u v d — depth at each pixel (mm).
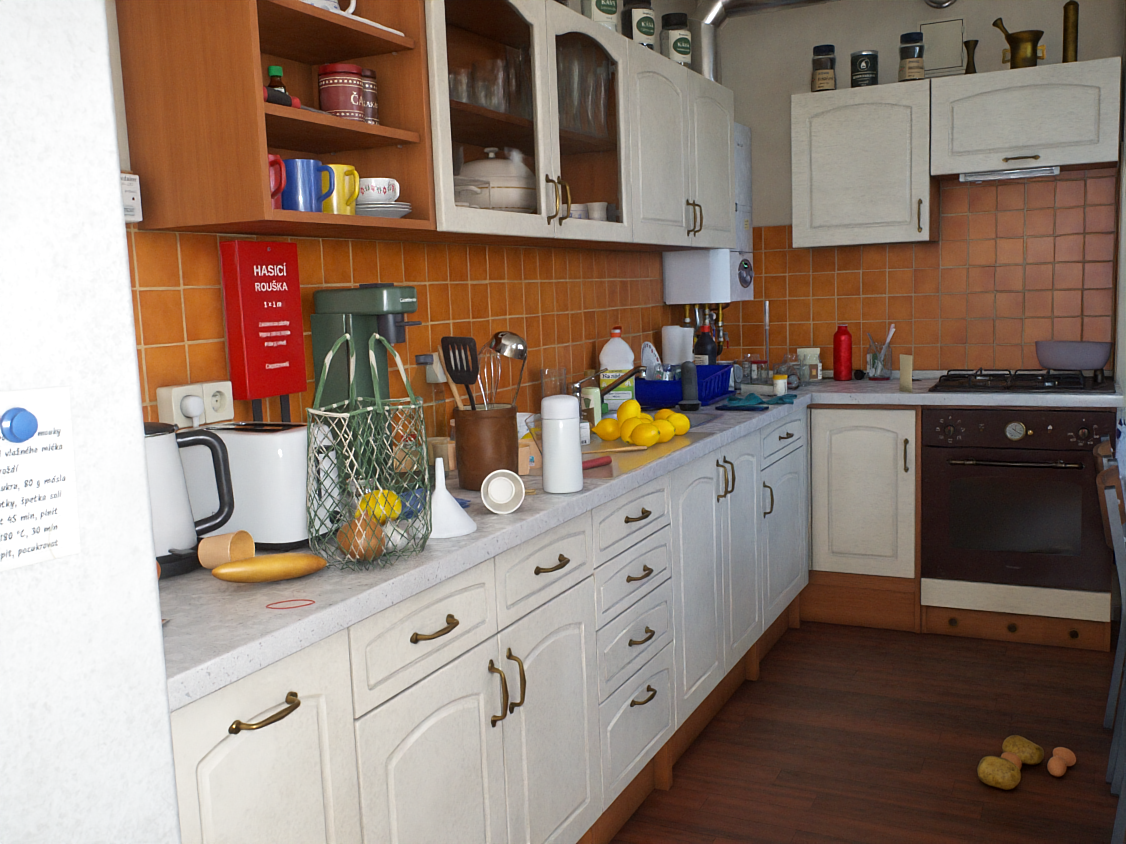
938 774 2688
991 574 3615
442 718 1666
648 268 3939
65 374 919
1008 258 3986
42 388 899
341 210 1944
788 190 4318
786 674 3412
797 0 3895
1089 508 3453
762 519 3316
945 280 4095
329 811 1423
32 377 891
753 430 3131
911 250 4135
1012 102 3638
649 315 3960
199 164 1739
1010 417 3523
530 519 1875
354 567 1555
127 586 985
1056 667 3383
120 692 980
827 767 2750
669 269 4054
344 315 2147
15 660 882
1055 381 3785
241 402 2051
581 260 3416
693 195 3470
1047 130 3603
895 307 4190
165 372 1879
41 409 898
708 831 2452
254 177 1693
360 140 2046
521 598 1902
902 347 4199
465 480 2159
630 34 3260
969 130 3710
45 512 904
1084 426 3428
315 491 1552
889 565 3768
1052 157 3607
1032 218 3932
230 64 1683
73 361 926
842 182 3923
